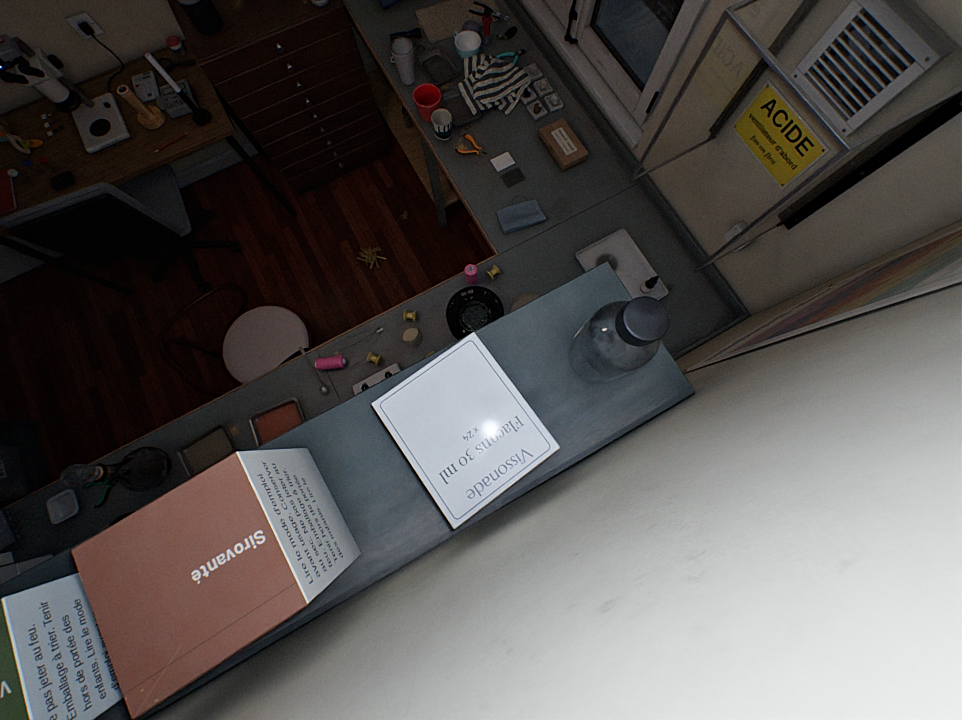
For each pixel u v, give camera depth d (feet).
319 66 6.052
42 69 4.875
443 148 5.200
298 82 6.095
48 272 7.999
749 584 0.446
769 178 3.559
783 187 3.478
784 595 0.404
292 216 8.267
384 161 8.556
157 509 1.161
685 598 0.483
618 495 0.993
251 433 4.389
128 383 7.492
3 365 7.574
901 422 0.599
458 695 0.547
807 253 3.581
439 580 1.136
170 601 1.107
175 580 1.119
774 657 0.345
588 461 1.608
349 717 0.655
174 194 6.709
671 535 0.651
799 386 1.040
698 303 4.716
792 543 0.473
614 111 4.931
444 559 1.345
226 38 5.364
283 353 6.053
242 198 8.363
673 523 0.688
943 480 0.437
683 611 0.463
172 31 6.125
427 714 0.544
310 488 1.495
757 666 0.346
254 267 8.013
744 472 0.728
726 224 4.233
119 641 1.085
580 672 0.459
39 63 4.886
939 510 0.400
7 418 7.351
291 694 0.905
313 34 5.624
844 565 0.399
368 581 1.562
